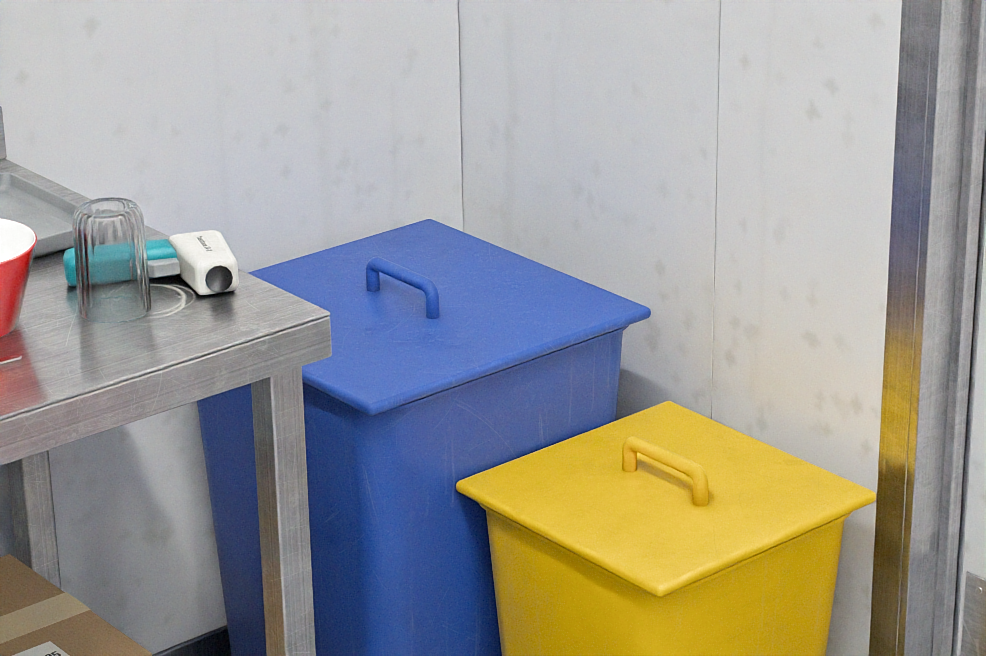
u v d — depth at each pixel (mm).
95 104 2724
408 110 3022
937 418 2621
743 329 2780
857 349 2647
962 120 2500
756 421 2804
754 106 2672
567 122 2926
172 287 2292
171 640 3020
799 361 2723
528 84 2964
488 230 3103
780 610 2600
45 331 2199
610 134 2871
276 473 2289
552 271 2878
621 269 2920
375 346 2679
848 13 2530
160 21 2748
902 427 2620
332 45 2916
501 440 2697
